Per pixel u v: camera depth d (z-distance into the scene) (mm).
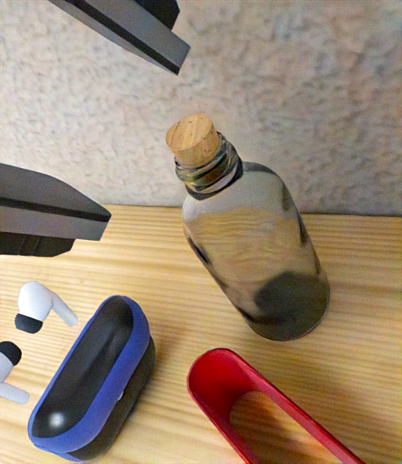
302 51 196
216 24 199
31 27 232
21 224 108
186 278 276
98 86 249
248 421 223
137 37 107
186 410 236
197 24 201
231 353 199
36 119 288
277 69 206
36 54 245
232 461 216
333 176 247
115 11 99
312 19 184
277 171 257
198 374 205
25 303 215
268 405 223
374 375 214
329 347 227
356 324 228
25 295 215
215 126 245
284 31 191
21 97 276
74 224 121
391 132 214
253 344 241
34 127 295
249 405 226
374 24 178
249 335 244
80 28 223
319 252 254
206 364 206
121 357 203
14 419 268
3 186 108
